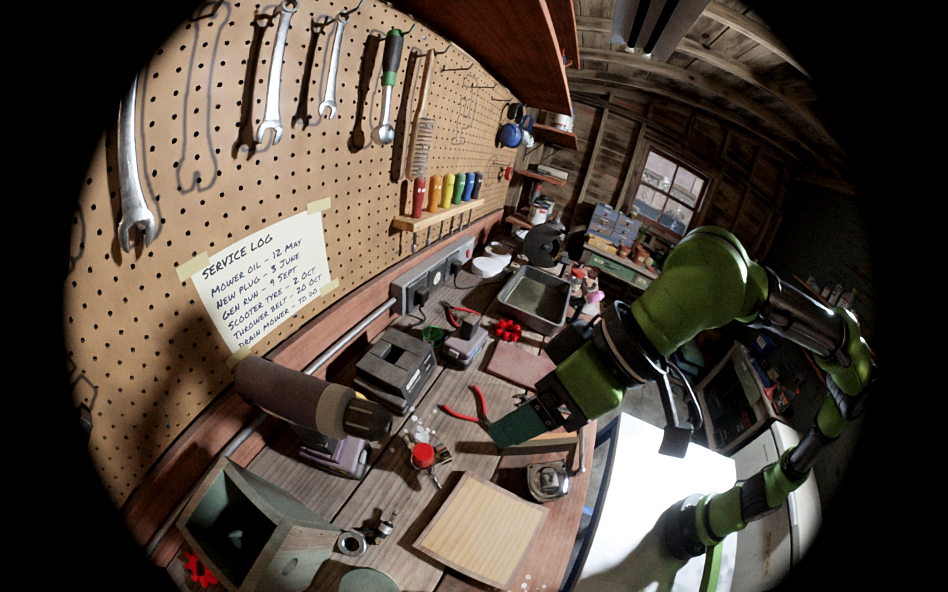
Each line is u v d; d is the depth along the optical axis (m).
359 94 0.242
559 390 0.163
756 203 1.159
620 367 0.145
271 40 0.082
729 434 1.125
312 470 0.308
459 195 0.615
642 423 0.518
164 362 0.120
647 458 0.433
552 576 0.225
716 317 0.104
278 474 0.276
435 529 0.275
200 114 0.075
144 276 0.084
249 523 0.152
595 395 0.143
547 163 1.958
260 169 0.181
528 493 0.344
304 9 0.076
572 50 0.535
